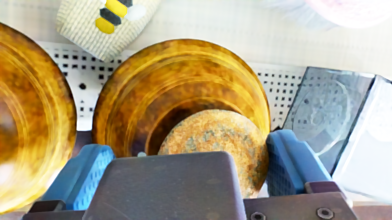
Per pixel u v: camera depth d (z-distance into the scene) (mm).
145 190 66
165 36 239
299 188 107
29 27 217
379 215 1353
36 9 216
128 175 72
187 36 243
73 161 133
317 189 102
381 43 283
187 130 130
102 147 144
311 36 266
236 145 133
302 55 268
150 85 159
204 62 168
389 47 285
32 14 216
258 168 140
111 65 234
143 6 190
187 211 59
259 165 140
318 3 162
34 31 218
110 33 188
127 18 186
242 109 163
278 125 277
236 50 254
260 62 260
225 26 248
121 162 77
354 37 275
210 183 66
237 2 246
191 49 180
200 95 156
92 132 182
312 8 180
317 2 162
